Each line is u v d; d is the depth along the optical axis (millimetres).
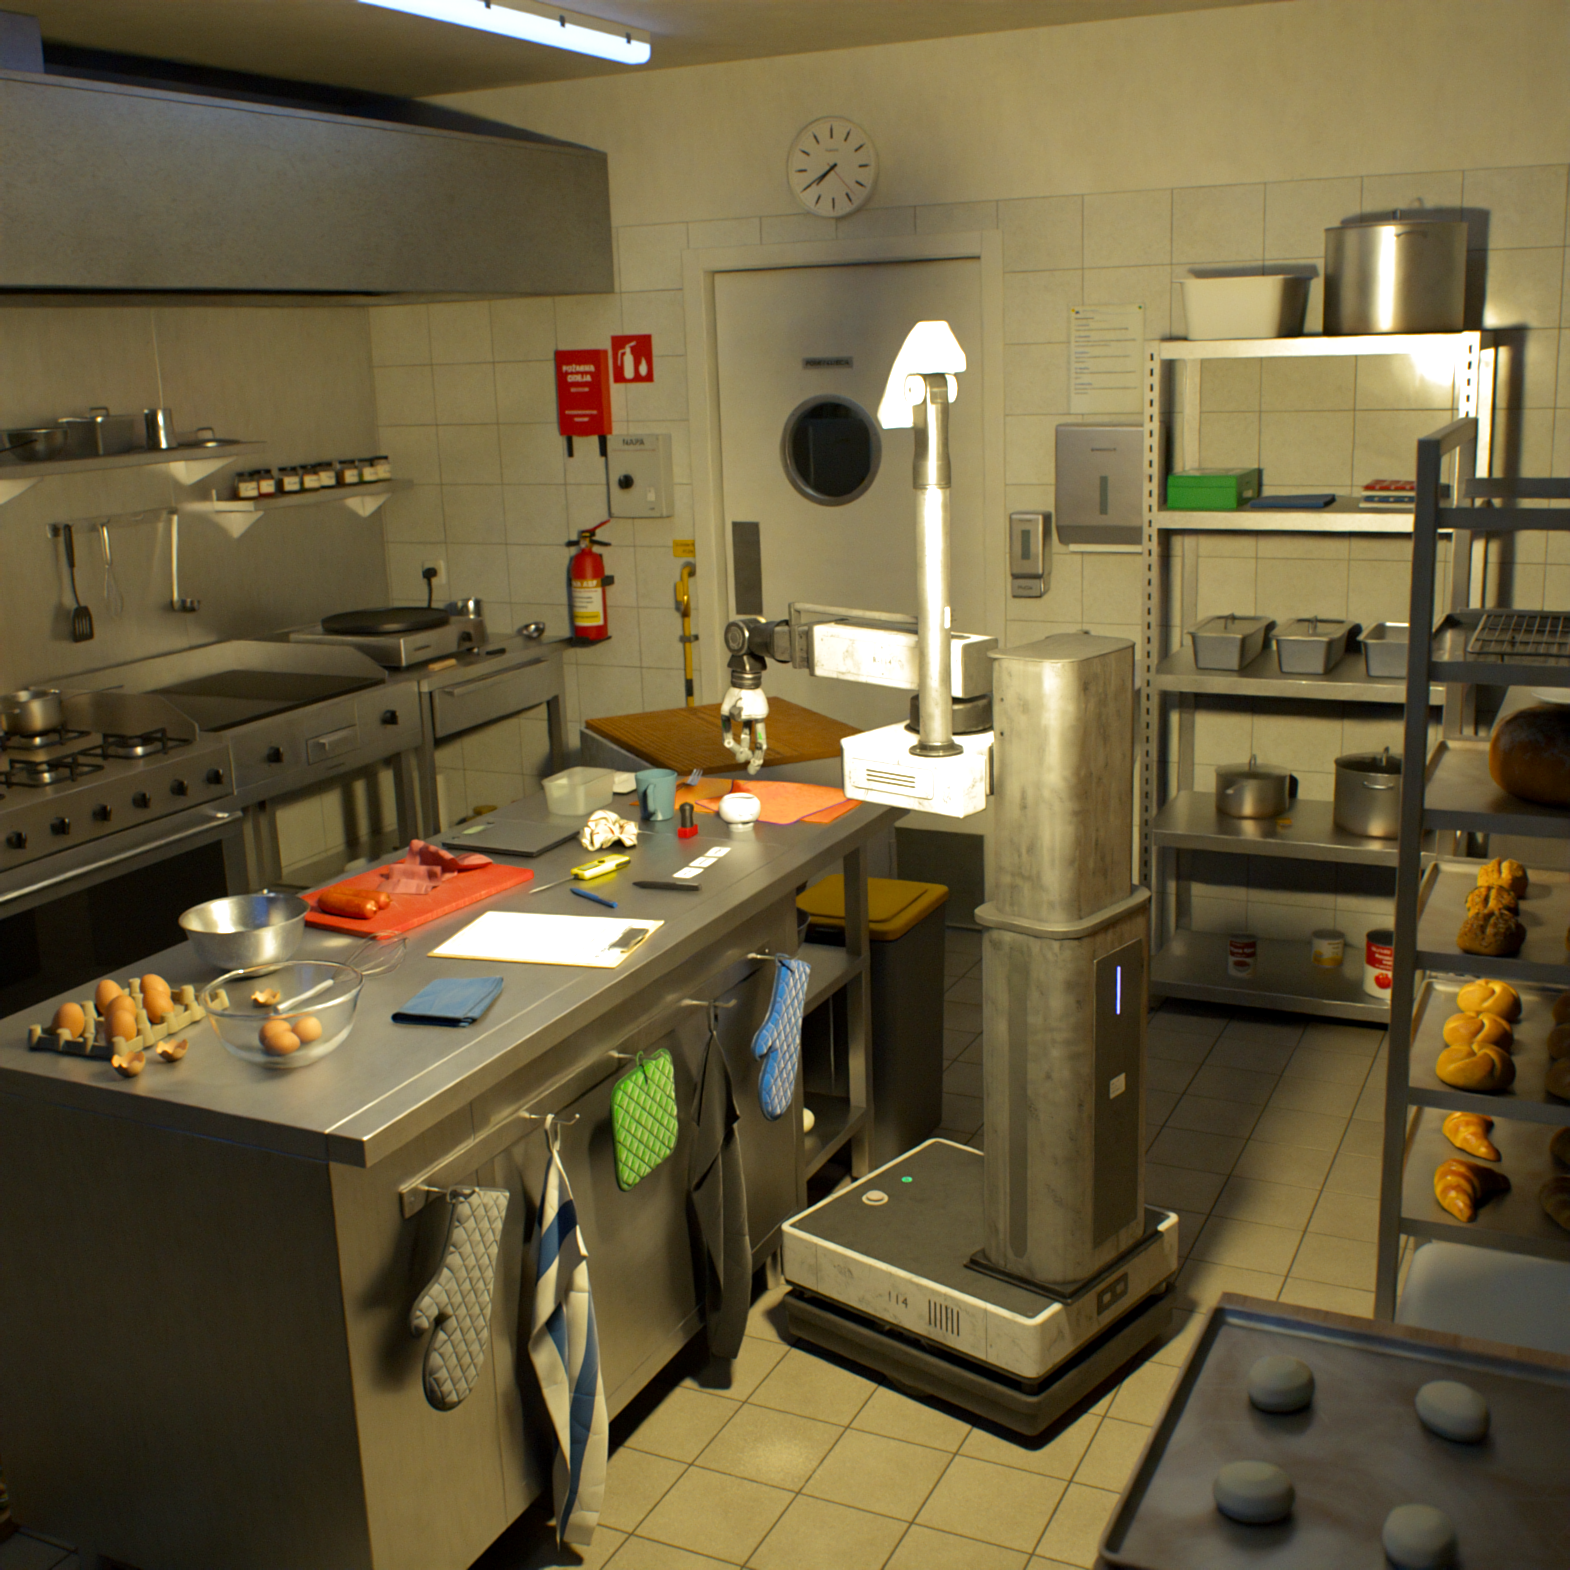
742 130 5360
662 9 4457
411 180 4694
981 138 5055
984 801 2889
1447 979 2544
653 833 3527
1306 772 5066
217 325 5472
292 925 2773
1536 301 4530
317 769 4940
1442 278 4292
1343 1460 1491
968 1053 4712
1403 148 4589
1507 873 2358
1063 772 2838
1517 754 2155
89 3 4076
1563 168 4433
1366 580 4873
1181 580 5046
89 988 2760
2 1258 2560
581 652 6032
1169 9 4698
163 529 5337
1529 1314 1891
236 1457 2436
